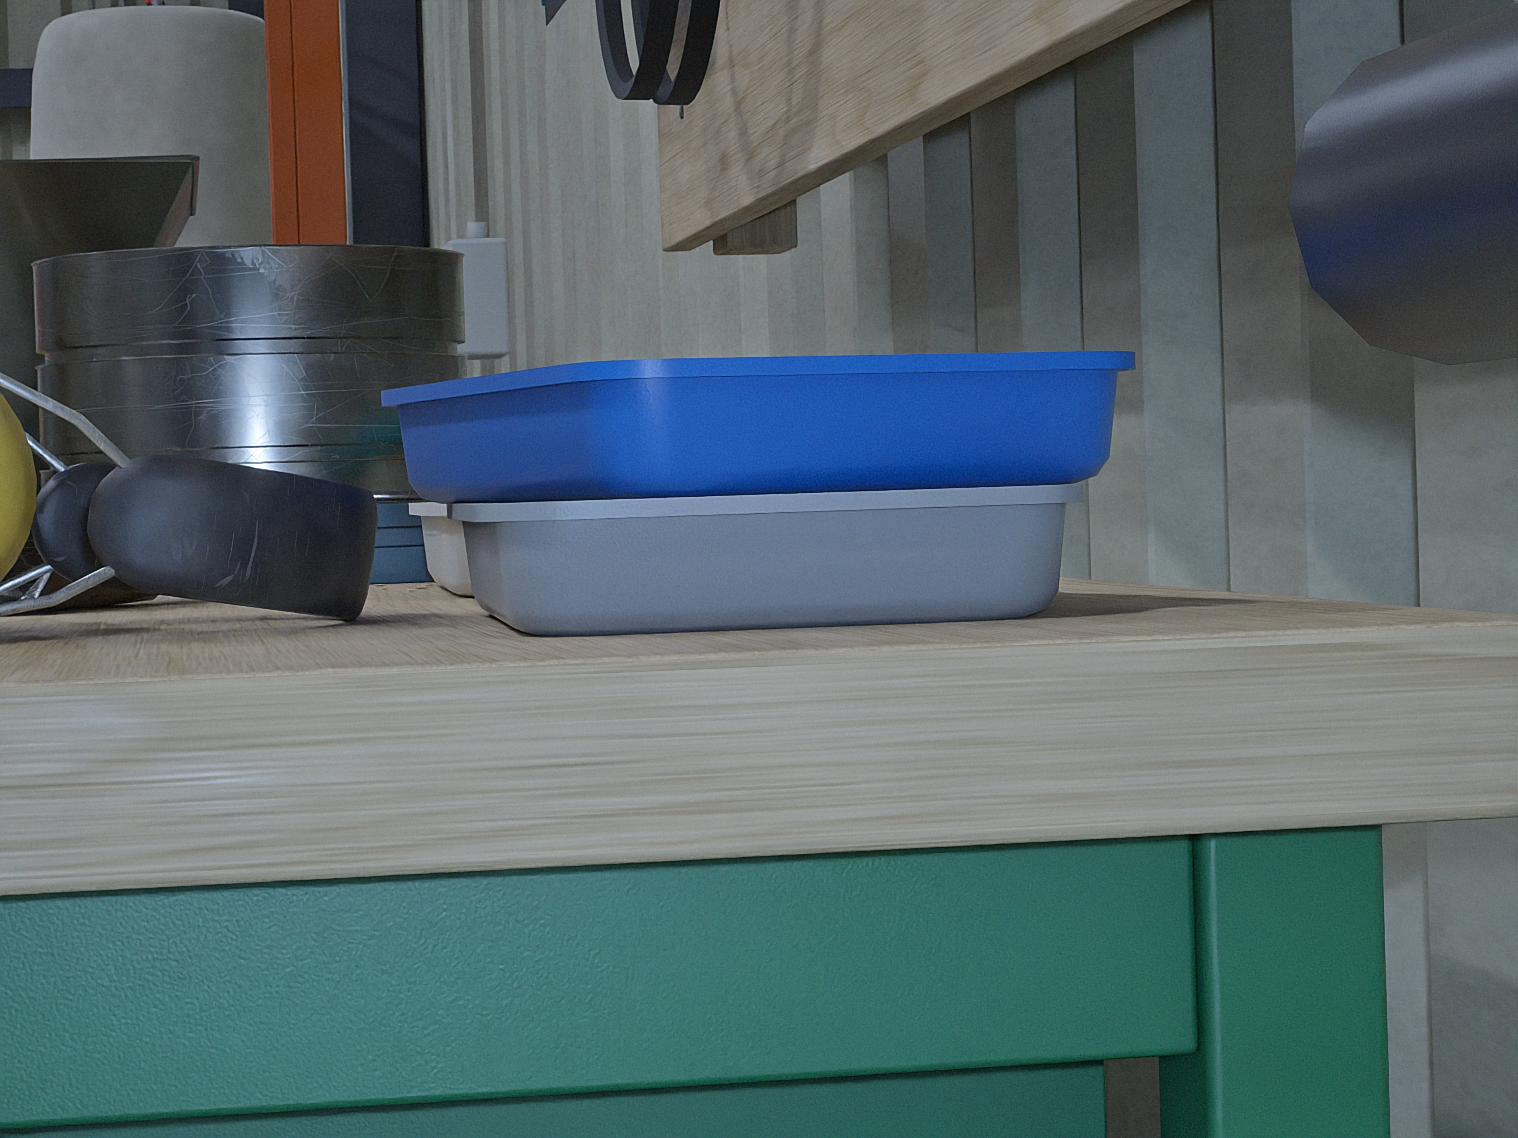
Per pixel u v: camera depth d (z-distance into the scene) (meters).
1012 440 0.758
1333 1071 0.700
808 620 0.745
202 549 0.816
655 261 2.789
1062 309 1.578
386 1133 0.711
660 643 0.694
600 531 0.734
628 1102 0.719
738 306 2.386
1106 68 1.431
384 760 0.635
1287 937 0.697
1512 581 1.013
